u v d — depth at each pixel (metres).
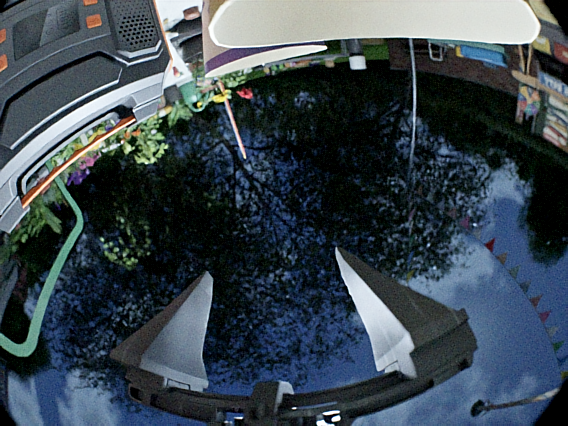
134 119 0.128
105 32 0.056
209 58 0.173
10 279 2.748
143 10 0.069
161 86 0.124
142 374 0.060
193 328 0.095
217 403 0.055
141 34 0.078
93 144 0.100
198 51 0.277
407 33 0.094
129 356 0.054
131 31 0.071
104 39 0.059
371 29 0.111
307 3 0.101
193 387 0.074
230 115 1.020
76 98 0.060
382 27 0.104
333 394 0.052
